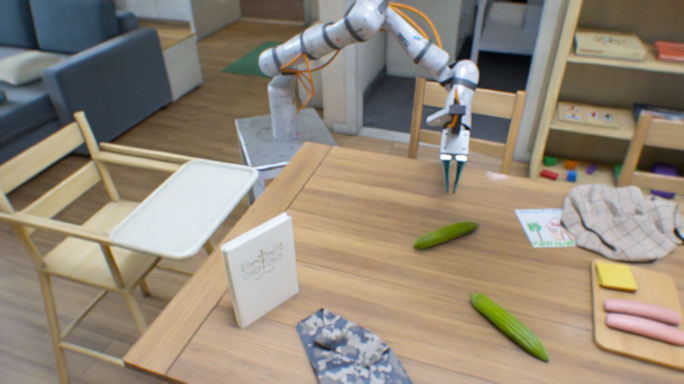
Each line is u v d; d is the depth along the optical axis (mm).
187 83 3729
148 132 3256
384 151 3009
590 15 2328
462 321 961
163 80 3398
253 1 6319
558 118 2419
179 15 5314
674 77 2354
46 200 1368
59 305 1980
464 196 1318
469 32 4938
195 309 993
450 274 1070
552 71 2556
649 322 899
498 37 4162
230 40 4929
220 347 914
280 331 945
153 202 1273
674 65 2065
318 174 1417
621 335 907
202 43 4859
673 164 2592
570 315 969
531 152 2845
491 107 1640
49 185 2729
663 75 2366
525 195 1319
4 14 3250
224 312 986
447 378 855
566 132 2693
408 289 1034
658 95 2425
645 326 894
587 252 1125
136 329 1875
